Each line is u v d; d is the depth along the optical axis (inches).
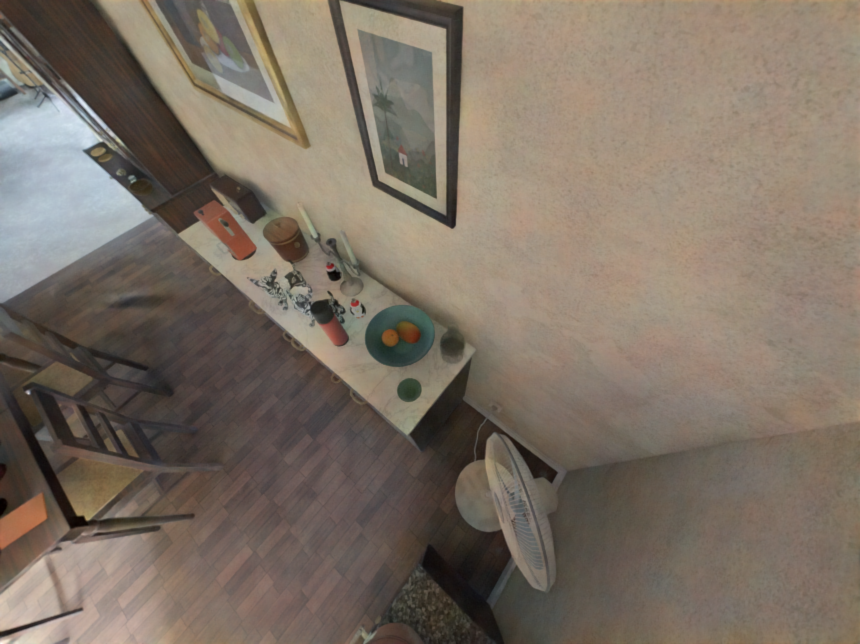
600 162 18.96
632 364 30.08
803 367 19.87
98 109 57.30
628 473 43.01
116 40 54.65
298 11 25.65
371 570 64.09
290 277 52.24
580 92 17.06
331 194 46.04
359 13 21.86
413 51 21.33
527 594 47.87
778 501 21.49
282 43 29.63
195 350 91.06
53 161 142.40
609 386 35.19
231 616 61.20
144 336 94.02
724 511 24.96
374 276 59.31
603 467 51.97
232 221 55.75
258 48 31.18
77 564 66.21
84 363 70.09
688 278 20.56
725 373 23.98
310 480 72.85
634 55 14.65
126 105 59.76
